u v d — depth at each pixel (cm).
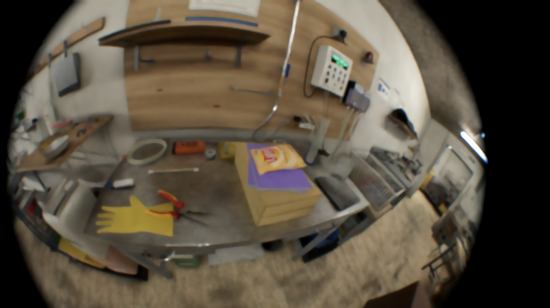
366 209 89.8
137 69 41.2
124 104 50.5
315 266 101.2
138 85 46.5
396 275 73.4
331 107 77.7
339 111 80.7
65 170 52.4
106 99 44.1
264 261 104.2
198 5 29.7
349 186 56.7
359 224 104.5
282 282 89.7
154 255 88.8
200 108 63.9
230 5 32.6
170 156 56.9
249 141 78.1
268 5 34.2
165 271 70.4
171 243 29.3
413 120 110.4
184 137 72.0
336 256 108.6
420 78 59.0
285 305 73.5
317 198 39.0
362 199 52.9
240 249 88.3
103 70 33.7
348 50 50.9
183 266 89.1
